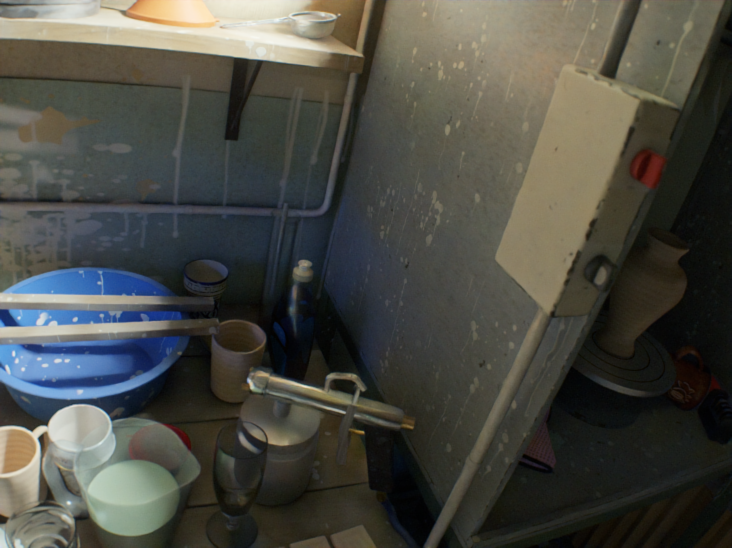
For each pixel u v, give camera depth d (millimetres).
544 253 478
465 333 680
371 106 928
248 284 1097
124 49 788
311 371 987
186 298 878
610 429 925
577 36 497
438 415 738
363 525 735
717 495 1107
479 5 640
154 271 1008
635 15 407
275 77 897
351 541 700
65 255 926
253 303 1126
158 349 919
